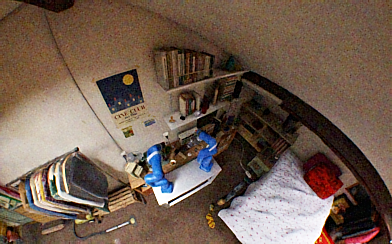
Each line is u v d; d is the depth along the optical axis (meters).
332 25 0.078
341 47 0.096
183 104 1.117
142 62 0.763
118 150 1.209
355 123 0.253
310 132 1.329
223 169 2.035
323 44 0.141
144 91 0.935
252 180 1.822
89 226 1.269
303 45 0.211
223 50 1.019
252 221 1.073
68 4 0.259
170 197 1.112
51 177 0.544
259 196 1.280
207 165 1.240
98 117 0.839
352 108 0.211
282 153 1.621
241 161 2.116
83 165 0.820
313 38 0.154
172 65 0.708
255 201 1.259
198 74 0.863
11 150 0.424
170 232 1.344
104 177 1.091
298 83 0.559
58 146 0.740
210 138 0.989
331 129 0.658
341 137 0.565
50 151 0.707
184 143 1.612
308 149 1.416
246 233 0.992
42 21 0.250
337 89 0.233
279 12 0.162
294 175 1.396
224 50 0.996
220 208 1.559
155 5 0.433
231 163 2.106
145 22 0.581
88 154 0.998
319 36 0.131
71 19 0.347
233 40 0.576
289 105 1.060
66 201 0.638
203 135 1.069
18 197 0.564
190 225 1.411
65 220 1.177
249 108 2.040
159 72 0.785
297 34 0.189
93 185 0.855
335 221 0.766
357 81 0.110
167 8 0.442
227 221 1.188
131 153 1.034
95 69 0.611
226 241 1.196
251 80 1.428
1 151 0.346
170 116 1.243
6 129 0.348
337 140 0.609
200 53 0.833
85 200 0.722
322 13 0.077
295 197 1.162
